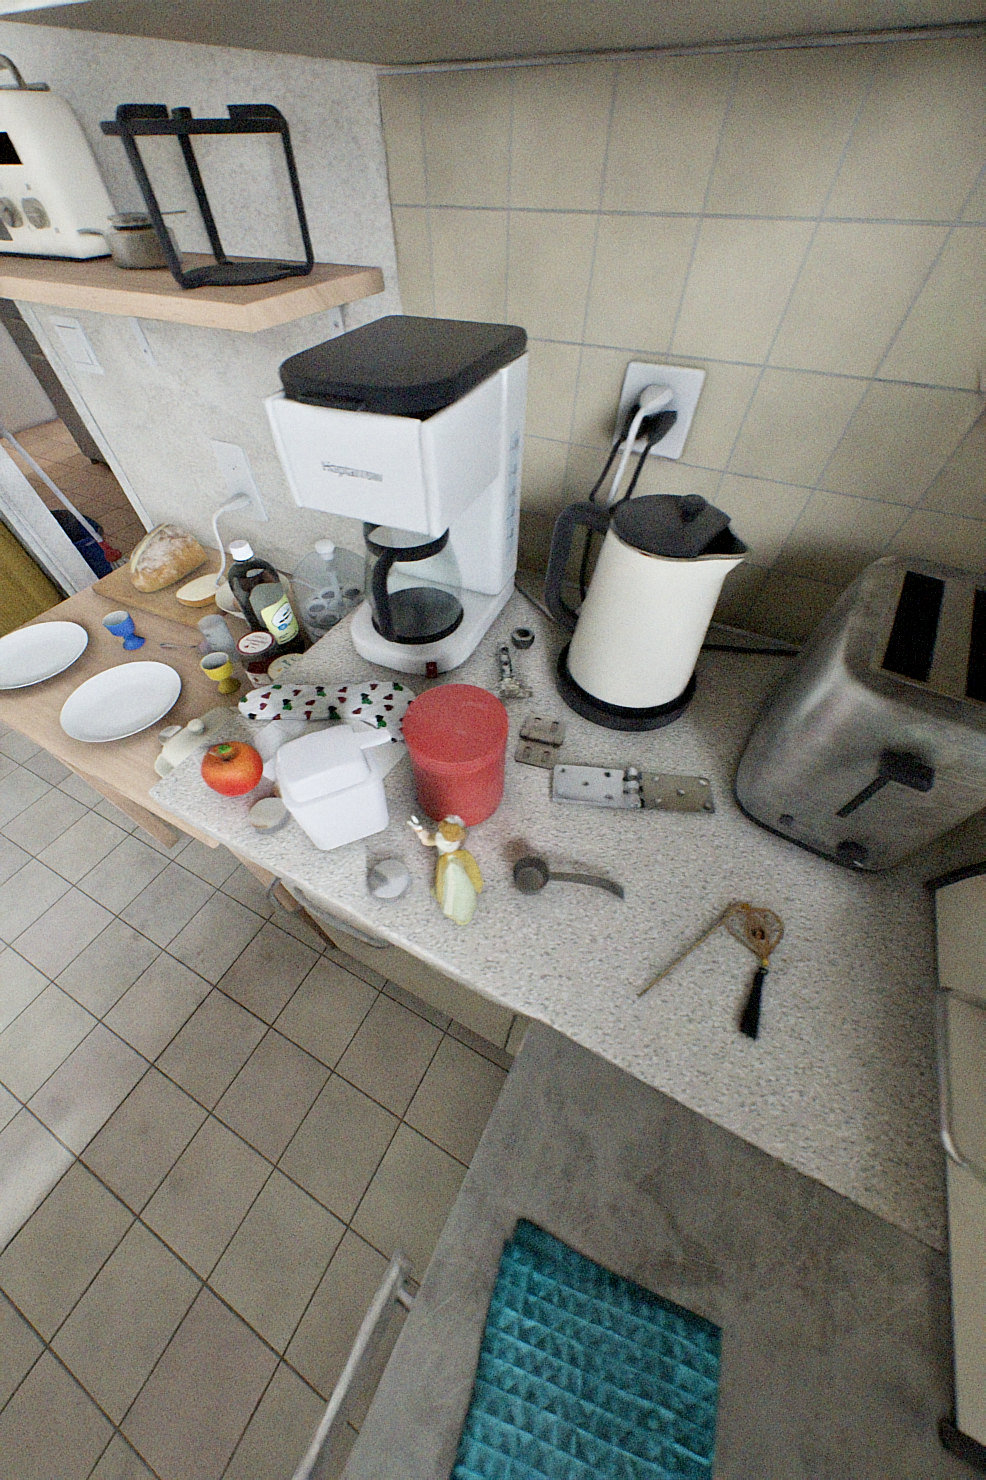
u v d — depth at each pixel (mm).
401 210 536
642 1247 315
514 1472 259
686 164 419
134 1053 1168
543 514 712
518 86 432
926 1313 296
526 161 463
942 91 342
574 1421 269
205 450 968
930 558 533
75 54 586
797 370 477
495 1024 815
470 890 437
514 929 442
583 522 515
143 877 1447
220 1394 849
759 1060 377
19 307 923
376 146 515
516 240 508
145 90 578
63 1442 820
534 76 424
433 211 523
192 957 1303
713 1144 347
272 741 582
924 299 410
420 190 516
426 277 570
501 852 489
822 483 531
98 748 800
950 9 283
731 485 573
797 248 423
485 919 448
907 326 425
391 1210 992
